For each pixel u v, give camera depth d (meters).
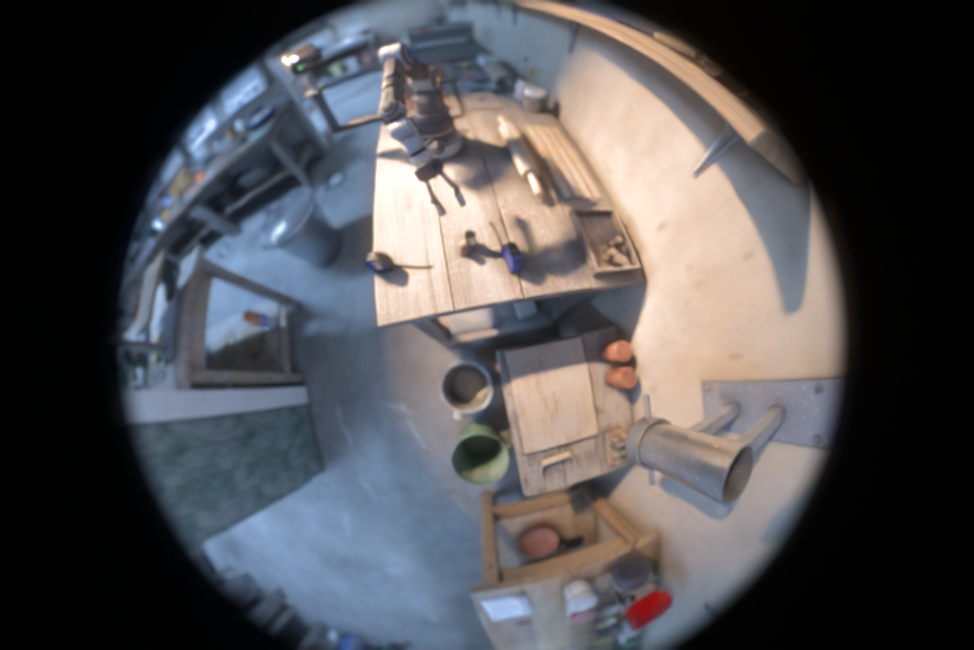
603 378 0.706
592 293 0.713
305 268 1.423
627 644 0.293
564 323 1.245
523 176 0.539
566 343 0.707
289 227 0.920
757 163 0.125
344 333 1.354
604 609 0.400
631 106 0.313
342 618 0.957
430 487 1.226
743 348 0.267
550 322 1.129
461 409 1.095
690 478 0.189
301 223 0.941
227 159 0.738
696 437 0.215
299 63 0.164
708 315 0.350
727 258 0.268
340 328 1.358
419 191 0.558
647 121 0.301
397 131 0.279
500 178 0.564
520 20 0.388
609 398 0.697
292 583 1.002
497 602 0.439
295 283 1.407
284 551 1.076
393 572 1.109
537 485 0.658
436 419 1.286
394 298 0.514
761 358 0.224
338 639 0.849
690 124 0.206
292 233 0.933
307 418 1.232
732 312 0.284
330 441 1.256
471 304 0.512
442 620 1.021
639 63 0.199
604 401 0.696
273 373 1.038
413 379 1.317
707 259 0.319
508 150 0.584
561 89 0.515
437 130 0.473
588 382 0.690
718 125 0.152
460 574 1.120
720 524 0.257
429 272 0.522
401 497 1.212
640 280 0.523
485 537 0.793
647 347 0.591
